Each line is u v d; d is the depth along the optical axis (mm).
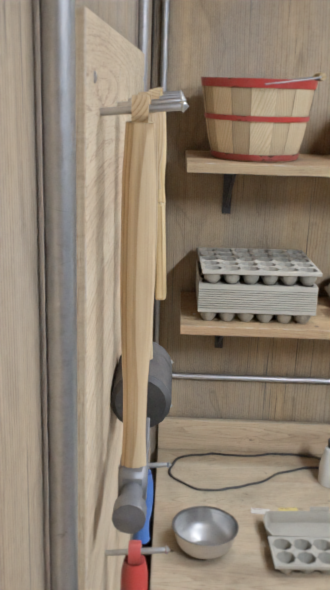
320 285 2029
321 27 1830
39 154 382
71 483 423
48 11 346
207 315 1779
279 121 1630
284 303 1762
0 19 290
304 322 1786
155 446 2188
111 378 698
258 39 1841
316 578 1621
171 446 2165
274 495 1941
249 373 2112
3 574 331
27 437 377
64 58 353
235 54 1853
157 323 2051
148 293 545
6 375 322
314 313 1764
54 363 400
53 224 376
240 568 1645
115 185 665
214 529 1749
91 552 560
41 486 425
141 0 1162
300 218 1975
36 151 374
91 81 454
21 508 367
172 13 1827
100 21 493
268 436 2149
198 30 1837
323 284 2028
